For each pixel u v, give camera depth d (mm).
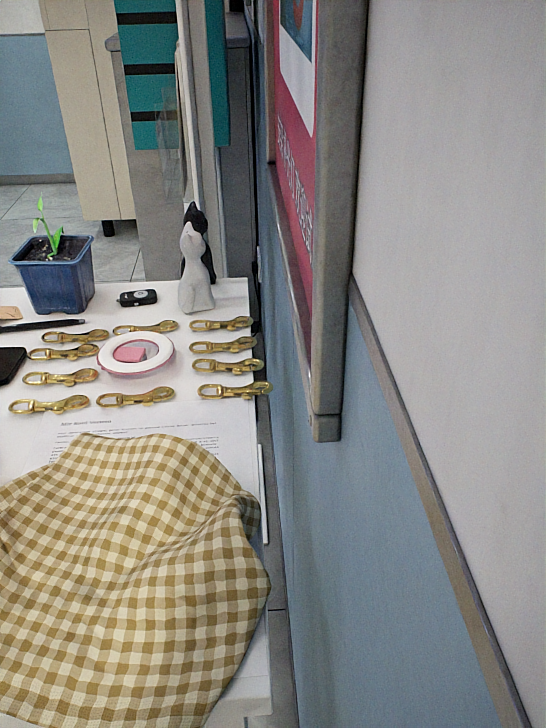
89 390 646
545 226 107
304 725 848
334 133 259
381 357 236
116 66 1647
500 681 133
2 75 3320
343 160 266
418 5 173
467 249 145
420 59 173
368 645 301
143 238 1933
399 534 223
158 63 1213
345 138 261
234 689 379
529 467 118
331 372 332
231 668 383
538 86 107
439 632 179
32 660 394
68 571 451
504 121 121
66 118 2586
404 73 191
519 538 124
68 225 3085
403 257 203
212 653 392
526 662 123
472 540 151
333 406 345
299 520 743
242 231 1939
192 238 729
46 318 779
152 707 368
